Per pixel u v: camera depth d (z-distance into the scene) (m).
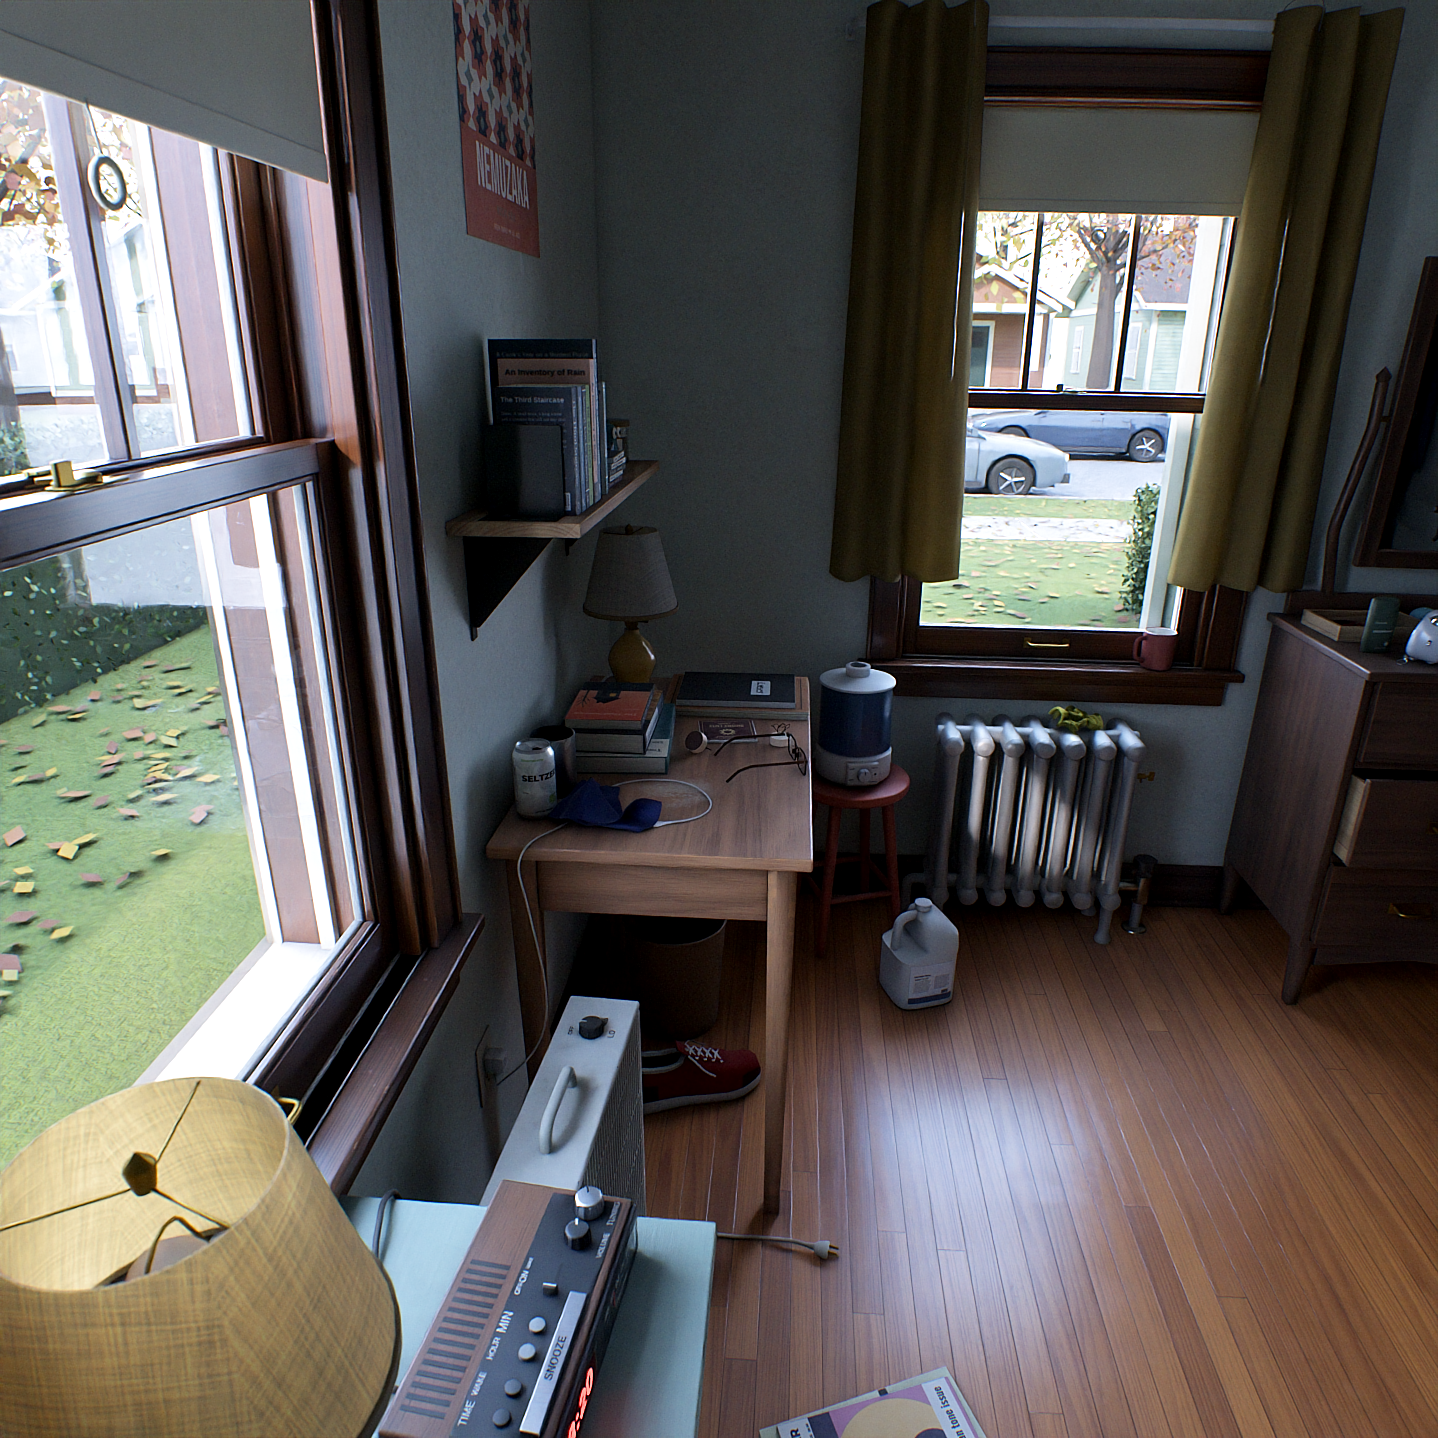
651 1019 2.210
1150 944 2.593
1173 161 2.149
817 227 2.247
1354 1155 1.897
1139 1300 1.605
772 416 2.403
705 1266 0.920
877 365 2.255
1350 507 2.380
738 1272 1.659
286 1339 0.501
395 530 1.143
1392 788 2.055
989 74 2.098
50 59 0.602
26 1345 0.449
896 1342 1.539
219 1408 0.474
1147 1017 2.307
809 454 2.429
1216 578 2.433
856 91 2.144
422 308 1.243
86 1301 0.444
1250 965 2.502
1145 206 2.183
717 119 2.182
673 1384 0.811
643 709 1.813
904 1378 1.482
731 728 1.962
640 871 1.544
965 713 2.638
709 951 2.154
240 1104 0.593
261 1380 0.488
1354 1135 1.947
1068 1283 1.638
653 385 2.397
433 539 1.315
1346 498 2.290
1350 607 2.417
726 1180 1.848
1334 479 2.360
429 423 1.284
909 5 2.078
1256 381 2.245
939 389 2.240
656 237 2.278
